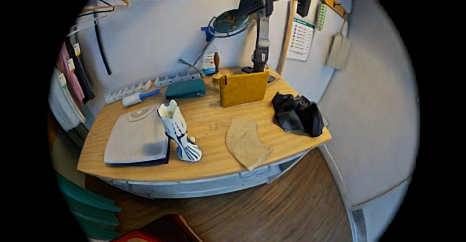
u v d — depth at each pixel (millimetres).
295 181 977
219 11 408
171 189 591
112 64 385
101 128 311
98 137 276
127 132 264
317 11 403
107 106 422
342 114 846
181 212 752
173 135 194
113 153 213
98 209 265
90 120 530
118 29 263
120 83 498
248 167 257
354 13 279
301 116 357
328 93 995
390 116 283
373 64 361
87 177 581
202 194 819
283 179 1003
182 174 250
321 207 735
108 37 254
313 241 490
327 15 410
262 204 846
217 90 483
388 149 289
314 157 1149
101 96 473
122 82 501
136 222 548
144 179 223
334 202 730
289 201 843
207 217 753
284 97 375
